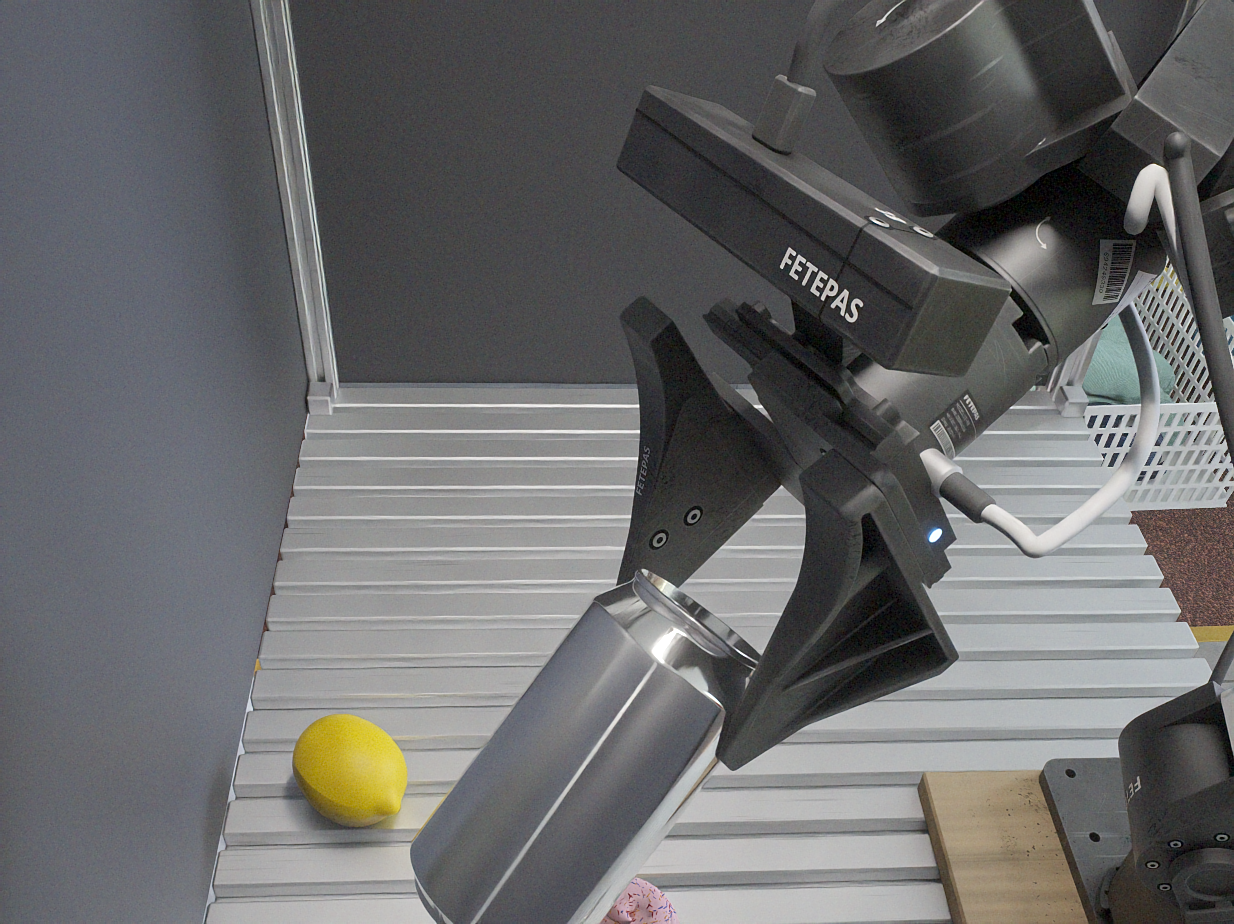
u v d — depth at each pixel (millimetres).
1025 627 809
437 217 865
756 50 796
